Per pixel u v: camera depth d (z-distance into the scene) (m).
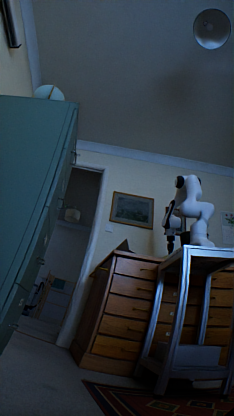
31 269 0.732
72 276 3.929
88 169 2.538
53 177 0.849
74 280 3.856
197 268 0.854
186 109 1.722
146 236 1.753
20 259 0.645
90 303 1.309
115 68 1.837
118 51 1.702
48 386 0.452
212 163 1.939
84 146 2.722
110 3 1.425
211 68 1.314
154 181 2.143
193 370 0.339
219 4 0.931
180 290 0.618
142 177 2.225
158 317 0.804
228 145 1.665
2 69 1.622
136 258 1.118
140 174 2.260
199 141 1.865
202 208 0.937
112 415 0.246
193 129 1.818
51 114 1.120
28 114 1.157
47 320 3.365
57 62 2.078
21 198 0.811
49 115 1.118
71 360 0.881
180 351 0.452
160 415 0.195
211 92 1.452
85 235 4.515
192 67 1.420
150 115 1.998
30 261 0.664
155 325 0.749
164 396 0.321
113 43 1.671
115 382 0.538
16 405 0.293
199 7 1.052
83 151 2.702
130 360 0.687
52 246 4.521
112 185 2.264
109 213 2.044
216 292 0.740
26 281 0.699
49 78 2.264
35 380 0.490
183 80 1.551
